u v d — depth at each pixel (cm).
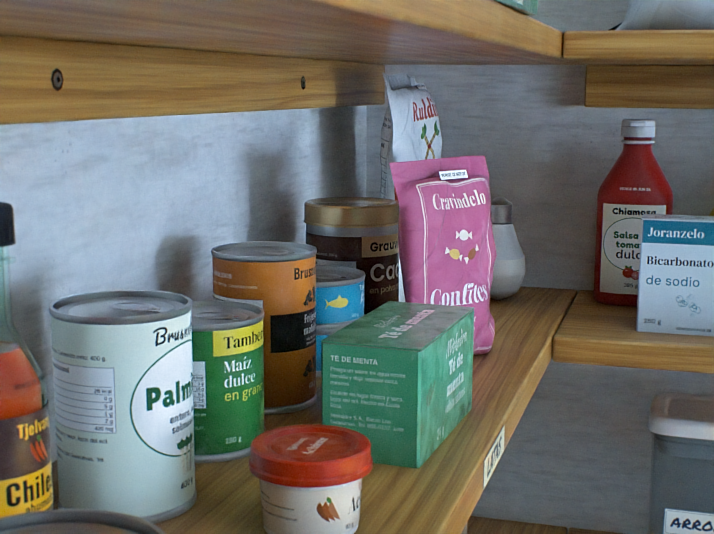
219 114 85.6
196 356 63.1
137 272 74.0
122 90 66.1
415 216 82.7
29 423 45.4
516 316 105.8
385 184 107.4
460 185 87.1
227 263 72.8
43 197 62.6
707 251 96.7
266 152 95.6
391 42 62.0
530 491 126.0
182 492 56.4
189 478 57.0
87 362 53.3
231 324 63.3
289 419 72.7
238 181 89.9
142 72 68.4
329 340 64.3
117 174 70.6
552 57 89.7
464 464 64.1
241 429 64.8
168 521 55.4
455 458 65.2
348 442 54.5
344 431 55.7
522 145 120.0
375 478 61.8
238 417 64.5
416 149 106.9
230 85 81.7
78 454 54.4
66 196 64.9
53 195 63.6
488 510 127.9
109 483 54.2
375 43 63.6
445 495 59.2
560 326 101.6
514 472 126.2
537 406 124.2
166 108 71.8
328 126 111.7
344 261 92.9
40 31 50.7
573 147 118.5
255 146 93.1
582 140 118.1
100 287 69.3
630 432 121.6
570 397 122.9
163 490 55.3
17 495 45.4
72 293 66.1
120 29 48.9
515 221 121.6
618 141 117.0
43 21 42.9
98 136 68.1
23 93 56.2
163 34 53.6
